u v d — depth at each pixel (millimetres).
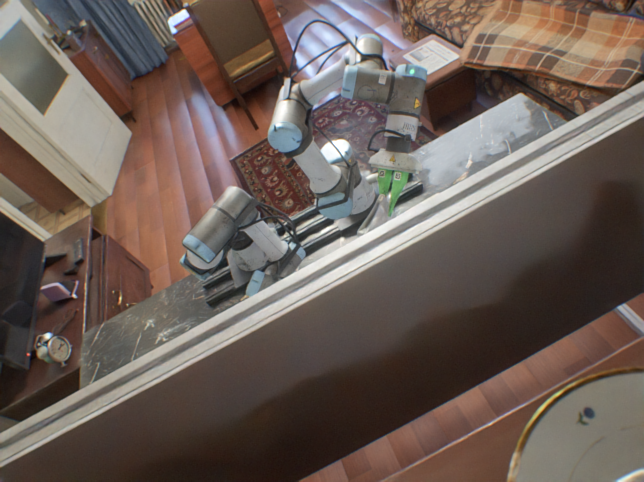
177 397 487
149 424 506
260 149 3041
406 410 809
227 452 643
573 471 160
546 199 484
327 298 459
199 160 3258
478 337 690
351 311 495
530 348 829
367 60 808
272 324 455
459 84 2325
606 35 1804
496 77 2281
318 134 2905
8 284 1644
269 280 922
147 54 4683
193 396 498
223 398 526
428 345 639
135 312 1349
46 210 3663
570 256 610
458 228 459
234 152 3153
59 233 2128
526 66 1905
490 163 1212
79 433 466
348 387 638
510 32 2060
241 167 2986
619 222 595
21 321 1611
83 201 3487
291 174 2740
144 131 3920
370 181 1234
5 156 3000
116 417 470
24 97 2800
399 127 798
